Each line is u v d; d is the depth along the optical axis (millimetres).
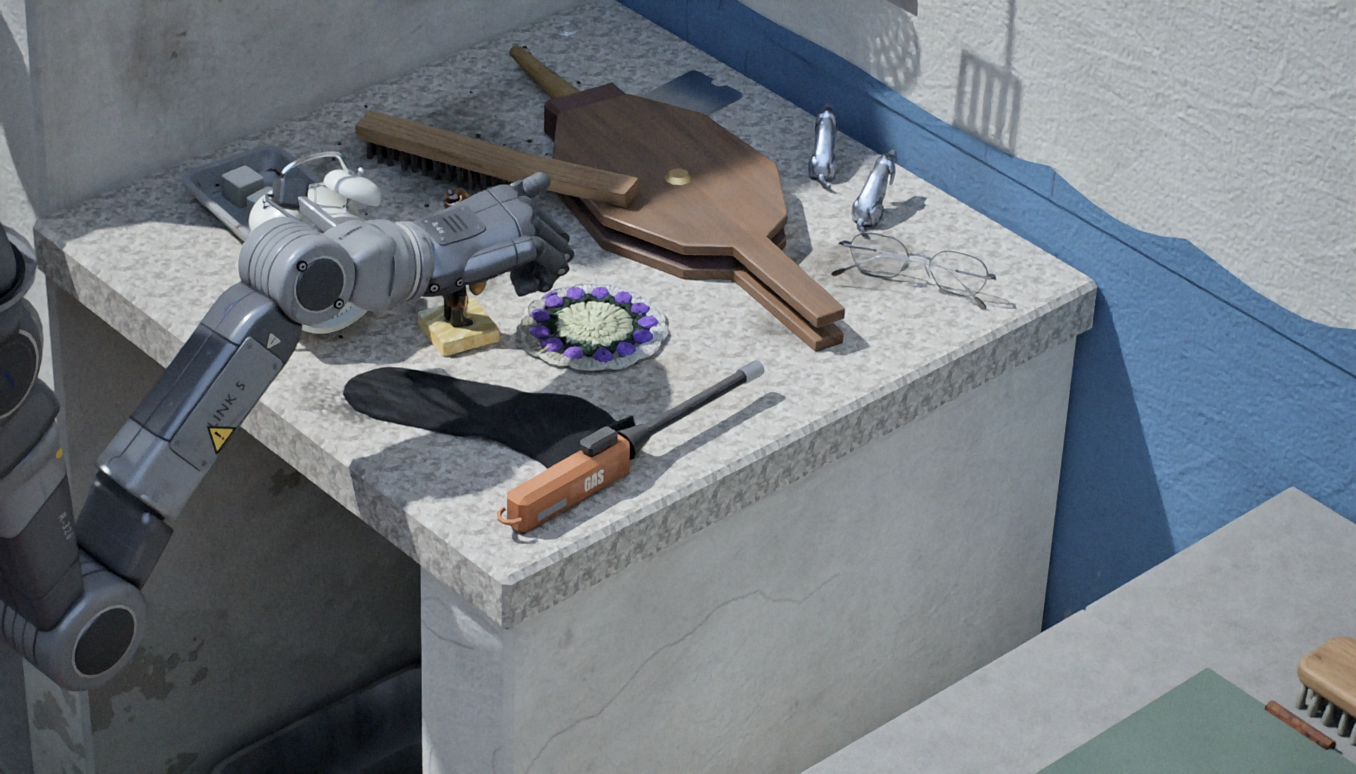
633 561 2656
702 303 2868
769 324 2845
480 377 2773
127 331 2876
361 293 2603
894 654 2990
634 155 2987
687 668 2794
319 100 3107
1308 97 2666
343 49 3098
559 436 2707
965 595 3024
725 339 2827
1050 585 3118
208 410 2558
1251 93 2711
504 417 2722
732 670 2838
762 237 2889
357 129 3011
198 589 3288
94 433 3105
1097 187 2883
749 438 2718
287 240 2572
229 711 3396
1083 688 2610
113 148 2968
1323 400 2773
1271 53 2679
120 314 2875
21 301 2303
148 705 3314
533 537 2608
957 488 2939
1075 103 2867
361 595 3451
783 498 2777
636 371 2787
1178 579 2721
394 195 2987
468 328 2802
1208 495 2917
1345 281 2707
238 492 3265
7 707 3561
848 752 2543
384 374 2765
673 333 2832
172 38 2957
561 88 3091
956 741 2557
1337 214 2688
